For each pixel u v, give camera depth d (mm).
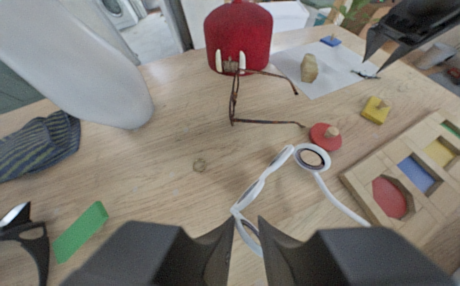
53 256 133
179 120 223
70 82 111
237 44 211
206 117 222
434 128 176
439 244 118
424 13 133
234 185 168
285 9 1282
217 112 226
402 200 139
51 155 189
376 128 196
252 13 195
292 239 57
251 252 132
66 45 99
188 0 950
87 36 112
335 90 241
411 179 149
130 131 219
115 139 213
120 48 1474
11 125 253
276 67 283
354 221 138
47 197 168
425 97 225
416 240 114
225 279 69
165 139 206
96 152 202
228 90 252
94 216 129
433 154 163
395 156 159
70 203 163
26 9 76
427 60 1336
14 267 127
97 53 120
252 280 120
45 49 91
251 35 201
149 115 221
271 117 216
